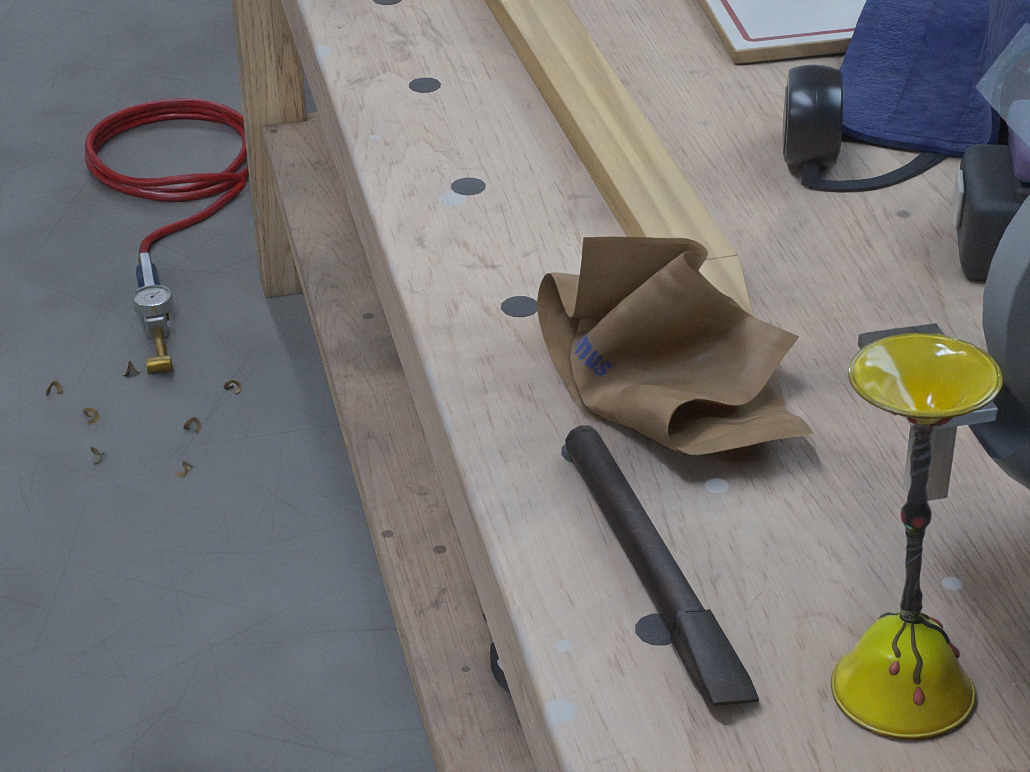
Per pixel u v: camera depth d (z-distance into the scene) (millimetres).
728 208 1096
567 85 1170
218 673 2086
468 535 922
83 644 2122
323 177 2395
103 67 3164
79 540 2256
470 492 906
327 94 1218
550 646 825
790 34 1236
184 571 2213
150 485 2333
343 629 2136
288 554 2234
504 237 1075
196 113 3019
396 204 1103
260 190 2549
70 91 3102
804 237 1072
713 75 1219
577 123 1134
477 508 897
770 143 1152
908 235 1072
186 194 2831
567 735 785
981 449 925
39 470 2357
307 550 2239
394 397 2044
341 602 2170
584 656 820
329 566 2217
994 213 1009
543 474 914
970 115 1163
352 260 2249
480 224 1086
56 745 2007
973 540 875
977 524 883
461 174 1128
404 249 1066
